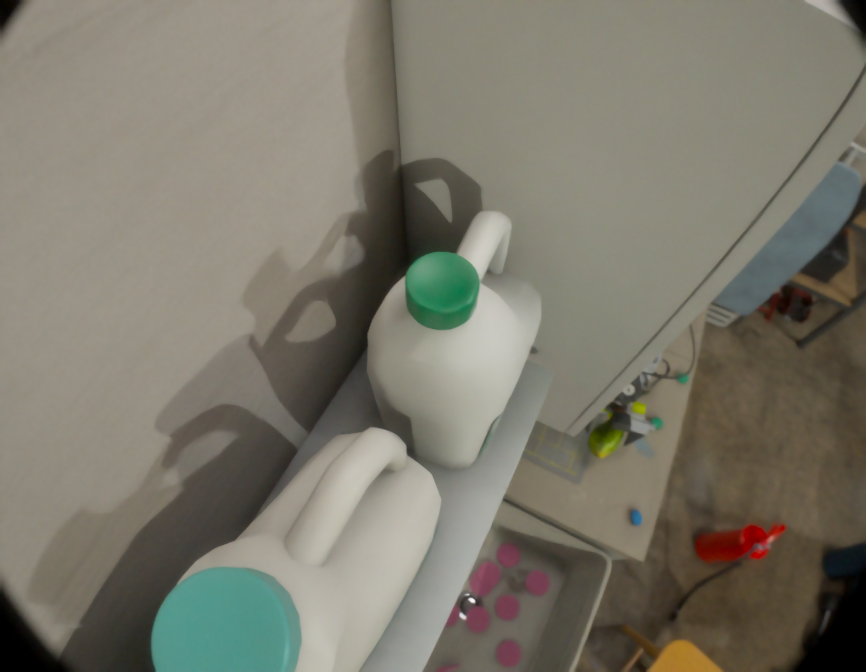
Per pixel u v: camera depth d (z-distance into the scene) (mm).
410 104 376
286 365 400
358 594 244
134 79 172
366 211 418
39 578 215
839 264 1959
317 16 252
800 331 2458
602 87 286
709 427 2174
